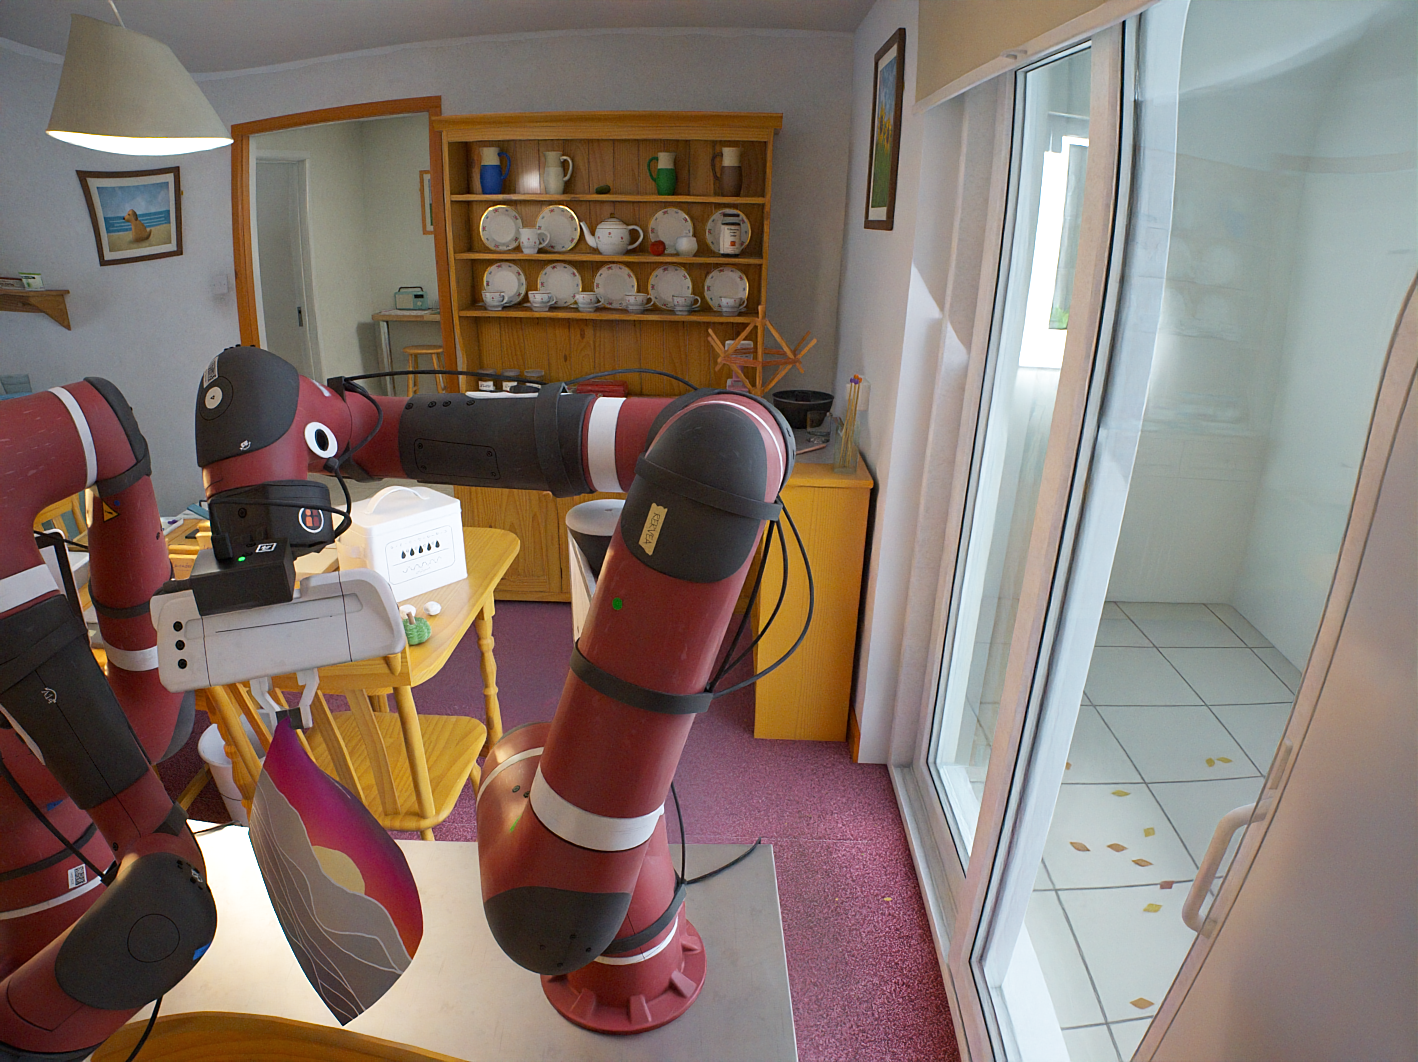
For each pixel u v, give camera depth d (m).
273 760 0.640
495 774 0.781
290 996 0.906
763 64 3.053
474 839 2.188
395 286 6.025
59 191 3.234
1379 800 0.453
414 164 5.686
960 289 1.948
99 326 3.470
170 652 0.603
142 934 0.526
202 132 1.462
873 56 2.563
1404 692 0.439
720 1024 0.929
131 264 3.358
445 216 3.298
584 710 0.593
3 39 3.050
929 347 2.051
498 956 1.010
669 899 0.930
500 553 2.128
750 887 1.135
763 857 1.190
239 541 0.612
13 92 3.110
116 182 3.203
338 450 0.743
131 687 0.851
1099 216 1.140
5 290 3.199
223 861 1.115
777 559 2.404
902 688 2.377
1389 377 0.561
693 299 3.228
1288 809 0.549
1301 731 0.545
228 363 0.626
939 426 2.077
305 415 0.675
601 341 3.445
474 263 3.337
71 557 1.854
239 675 0.620
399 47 3.027
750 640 3.262
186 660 0.607
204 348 3.520
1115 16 0.764
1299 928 0.513
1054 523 1.315
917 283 1.993
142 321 3.466
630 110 3.131
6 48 3.059
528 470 0.734
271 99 3.092
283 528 0.609
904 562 2.278
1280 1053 0.527
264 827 0.687
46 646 0.599
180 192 3.231
